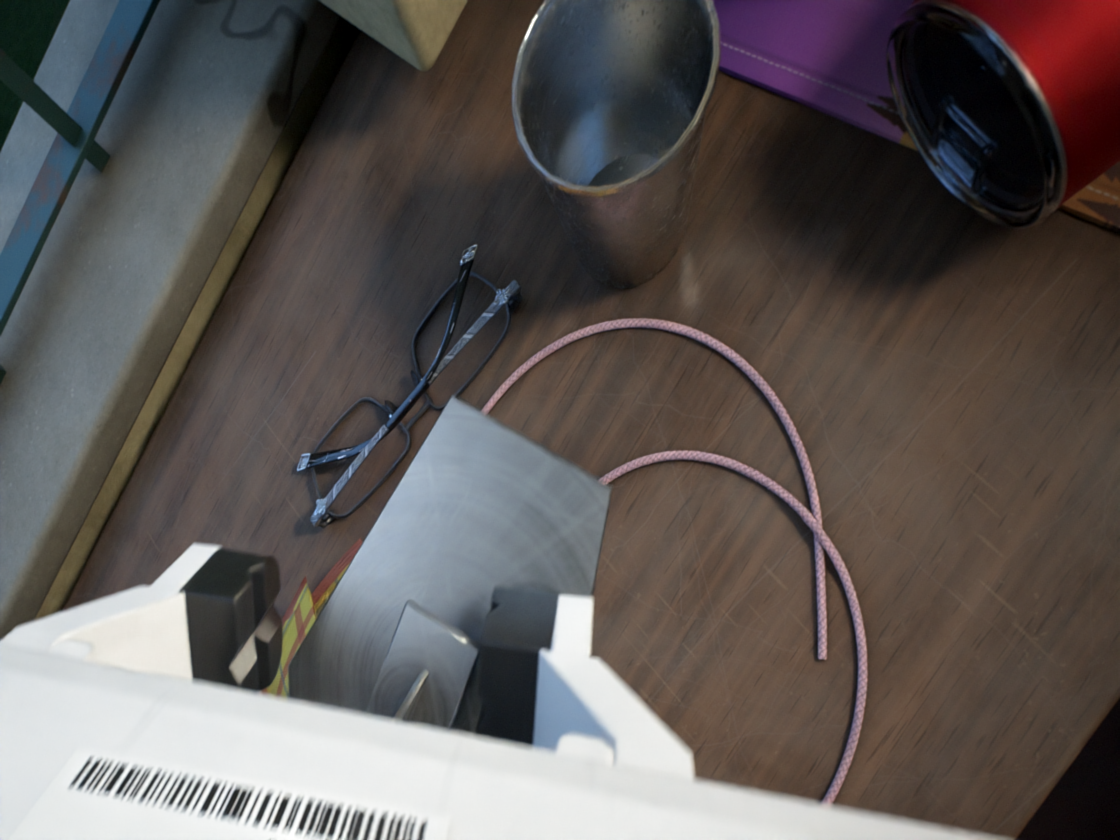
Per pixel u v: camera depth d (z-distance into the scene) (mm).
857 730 325
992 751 309
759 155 364
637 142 379
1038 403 313
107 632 112
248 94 445
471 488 128
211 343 482
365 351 439
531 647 104
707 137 374
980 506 318
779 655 342
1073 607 303
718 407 361
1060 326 313
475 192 420
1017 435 315
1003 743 308
